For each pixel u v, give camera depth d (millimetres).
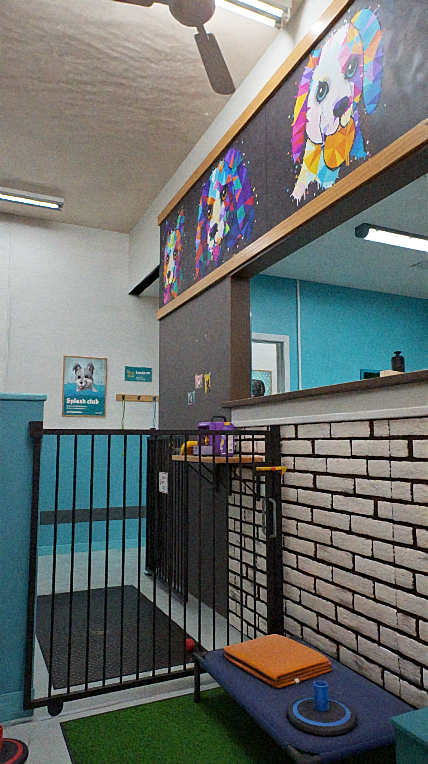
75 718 2084
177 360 4237
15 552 2147
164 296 4588
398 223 3919
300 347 5160
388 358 5649
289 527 2595
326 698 1695
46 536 5126
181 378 4136
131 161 4322
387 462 2007
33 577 2108
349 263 4787
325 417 2347
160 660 2617
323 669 2038
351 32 2373
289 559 2584
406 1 2068
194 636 2952
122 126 3847
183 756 1821
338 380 5334
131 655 2680
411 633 1865
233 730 1983
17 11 2832
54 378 5314
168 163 4354
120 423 5552
